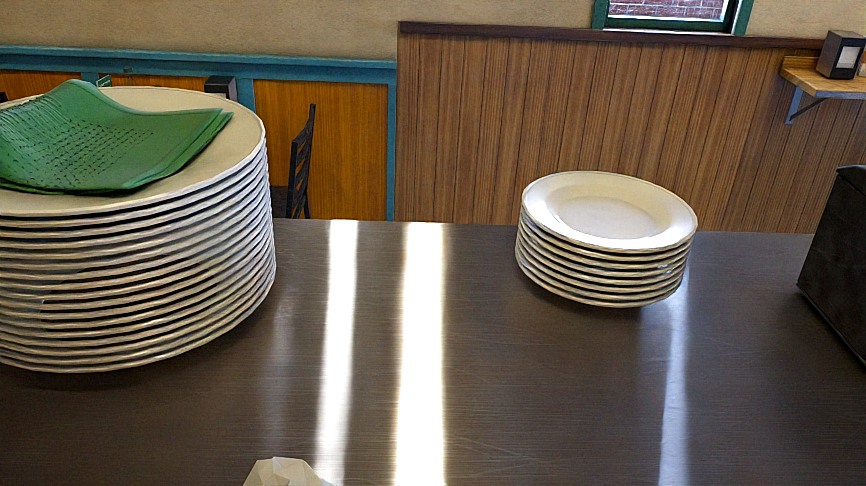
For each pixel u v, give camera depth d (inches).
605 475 18.85
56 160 20.76
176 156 21.42
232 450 19.00
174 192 18.79
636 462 19.30
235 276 21.75
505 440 19.78
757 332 24.81
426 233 29.90
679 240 24.06
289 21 112.00
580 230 25.40
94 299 24.69
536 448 19.57
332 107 119.02
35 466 18.23
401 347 23.16
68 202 18.29
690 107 120.90
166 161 21.08
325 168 124.77
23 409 19.96
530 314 25.12
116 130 23.13
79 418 19.76
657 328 24.74
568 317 25.07
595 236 25.06
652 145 124.37
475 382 21.84
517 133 122.64
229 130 23.28
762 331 24.87
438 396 21.21
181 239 27.66
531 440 19.83
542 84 118.22
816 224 133.52
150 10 110.66
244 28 112.40
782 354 23.78
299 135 100.84
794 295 27.01
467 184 127.49
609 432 20.24
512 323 24.60
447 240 29.47
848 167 24.24
